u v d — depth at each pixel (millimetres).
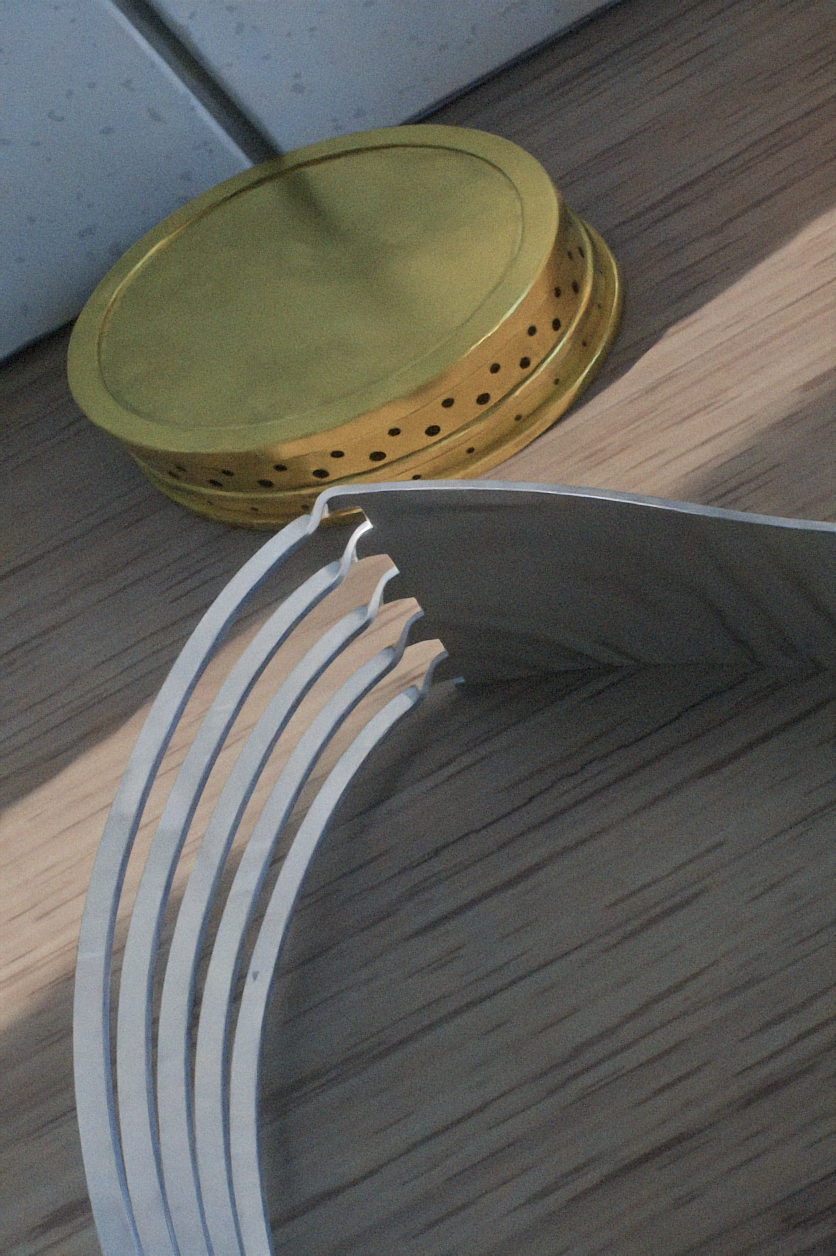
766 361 294
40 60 330
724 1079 226
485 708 274
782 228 311
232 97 348
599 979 241
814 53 334
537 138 350
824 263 302
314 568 305
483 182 313
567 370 304
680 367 301
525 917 250
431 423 294
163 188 353
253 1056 247
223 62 342
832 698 253
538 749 266
